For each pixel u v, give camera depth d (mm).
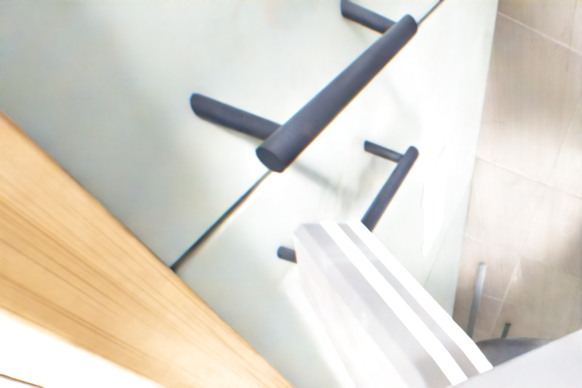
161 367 115
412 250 472
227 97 130
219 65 124
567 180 906
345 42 192
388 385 57
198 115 120
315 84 177
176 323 116
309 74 171
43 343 84
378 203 222
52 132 86
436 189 501
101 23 89
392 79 262
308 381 270
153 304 106
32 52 79
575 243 1095
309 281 73
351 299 59
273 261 185
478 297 1200
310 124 129
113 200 103
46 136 85
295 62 159
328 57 181
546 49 669
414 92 313
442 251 720
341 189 234
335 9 176
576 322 1494
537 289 1337
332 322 70
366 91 229
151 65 103
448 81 408
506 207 1017
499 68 710
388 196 230
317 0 162
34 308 78
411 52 281
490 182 952
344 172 232
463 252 1222
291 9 148
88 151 94
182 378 125
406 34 185
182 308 116
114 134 99
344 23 186
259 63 140
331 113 139
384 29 184
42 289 78
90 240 85
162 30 103
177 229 126
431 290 727
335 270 62
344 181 235
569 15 619
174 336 116
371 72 160
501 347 973
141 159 107
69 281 83
